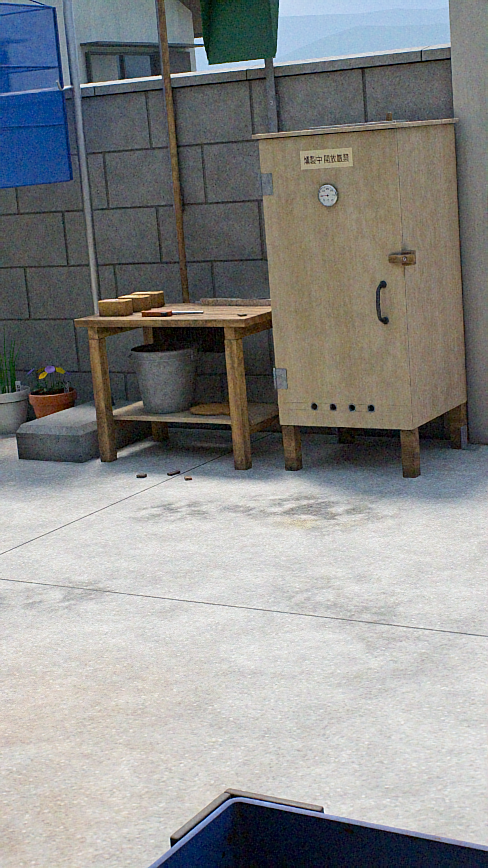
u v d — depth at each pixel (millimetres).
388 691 2480
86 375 5069
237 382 4158
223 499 3895
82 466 4444
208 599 3056
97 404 4443
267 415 4290
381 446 4384
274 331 4073
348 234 3886
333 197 3879
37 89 4544
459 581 3040
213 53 4401
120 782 2210
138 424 4758
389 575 3120
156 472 4281
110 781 2216
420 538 3379
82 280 4985
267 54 4302
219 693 2533
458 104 4102
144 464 4402
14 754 2345
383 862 359
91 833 2052
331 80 4332
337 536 3452
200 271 4725
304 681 2556
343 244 3900
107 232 4883
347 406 4005
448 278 4107
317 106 4375
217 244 4669
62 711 2509
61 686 2627
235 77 4482
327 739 2305
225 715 2434
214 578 3200
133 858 1970
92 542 3574
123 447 4676
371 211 3836
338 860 366
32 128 4953
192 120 4614
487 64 4032
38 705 2545
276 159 3949
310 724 2368
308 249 3959
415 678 2528
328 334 3986
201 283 4733
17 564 3435
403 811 2042
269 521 3635
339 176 3862
